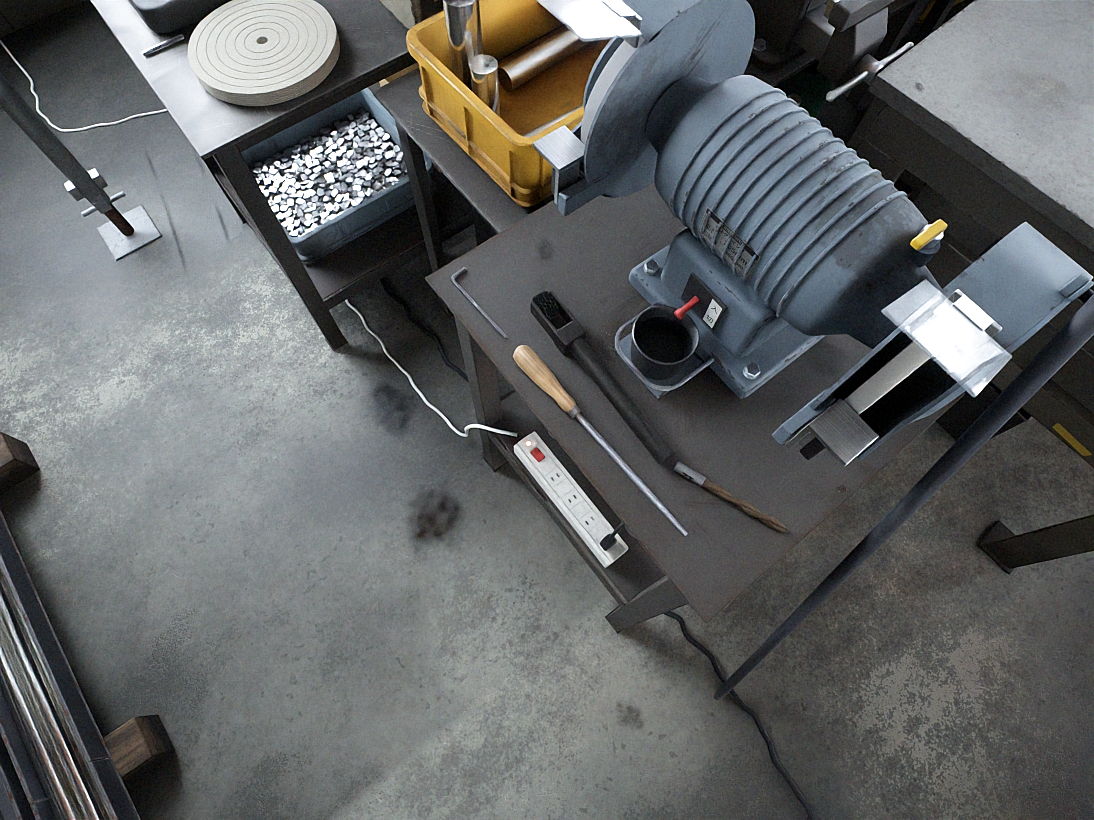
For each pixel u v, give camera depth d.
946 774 1.359
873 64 1.054
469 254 0.886
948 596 1.504
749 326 0.722
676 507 0.755
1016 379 0.542
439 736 1.376
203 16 1.143
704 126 0.630
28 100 2.066
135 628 1.449
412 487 1.587
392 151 1.678
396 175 1.645
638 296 0.865
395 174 1.646
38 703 1.247
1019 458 1.639
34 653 1.300
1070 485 1.613
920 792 1.346
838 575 0.856
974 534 1.562
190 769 1.342
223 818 1.309
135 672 1.413
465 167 1.051
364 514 1.559
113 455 1.605
